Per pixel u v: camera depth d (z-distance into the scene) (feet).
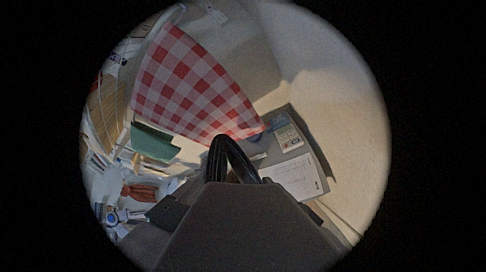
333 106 0.357
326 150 0.724
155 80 0.318
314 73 0.345
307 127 1.061
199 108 0.598
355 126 0.214
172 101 0.488
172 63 0.279
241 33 0.407
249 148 1.572
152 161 2.133
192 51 0.260
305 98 0.700
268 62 0.698
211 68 0.368
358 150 0.225
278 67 0.745
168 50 0.207
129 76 0.364
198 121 0.708
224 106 0.609
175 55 0.247
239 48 0.554
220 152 0.499
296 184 0.899
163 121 0.602
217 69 0.381
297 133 1.026
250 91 1.040
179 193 0.187
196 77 0.395
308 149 0.947
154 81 0.320
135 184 3.030
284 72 0.732
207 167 0.380
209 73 0.390
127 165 1.402
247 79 0.888
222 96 0.535
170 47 0.197
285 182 0.999
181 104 0.532
